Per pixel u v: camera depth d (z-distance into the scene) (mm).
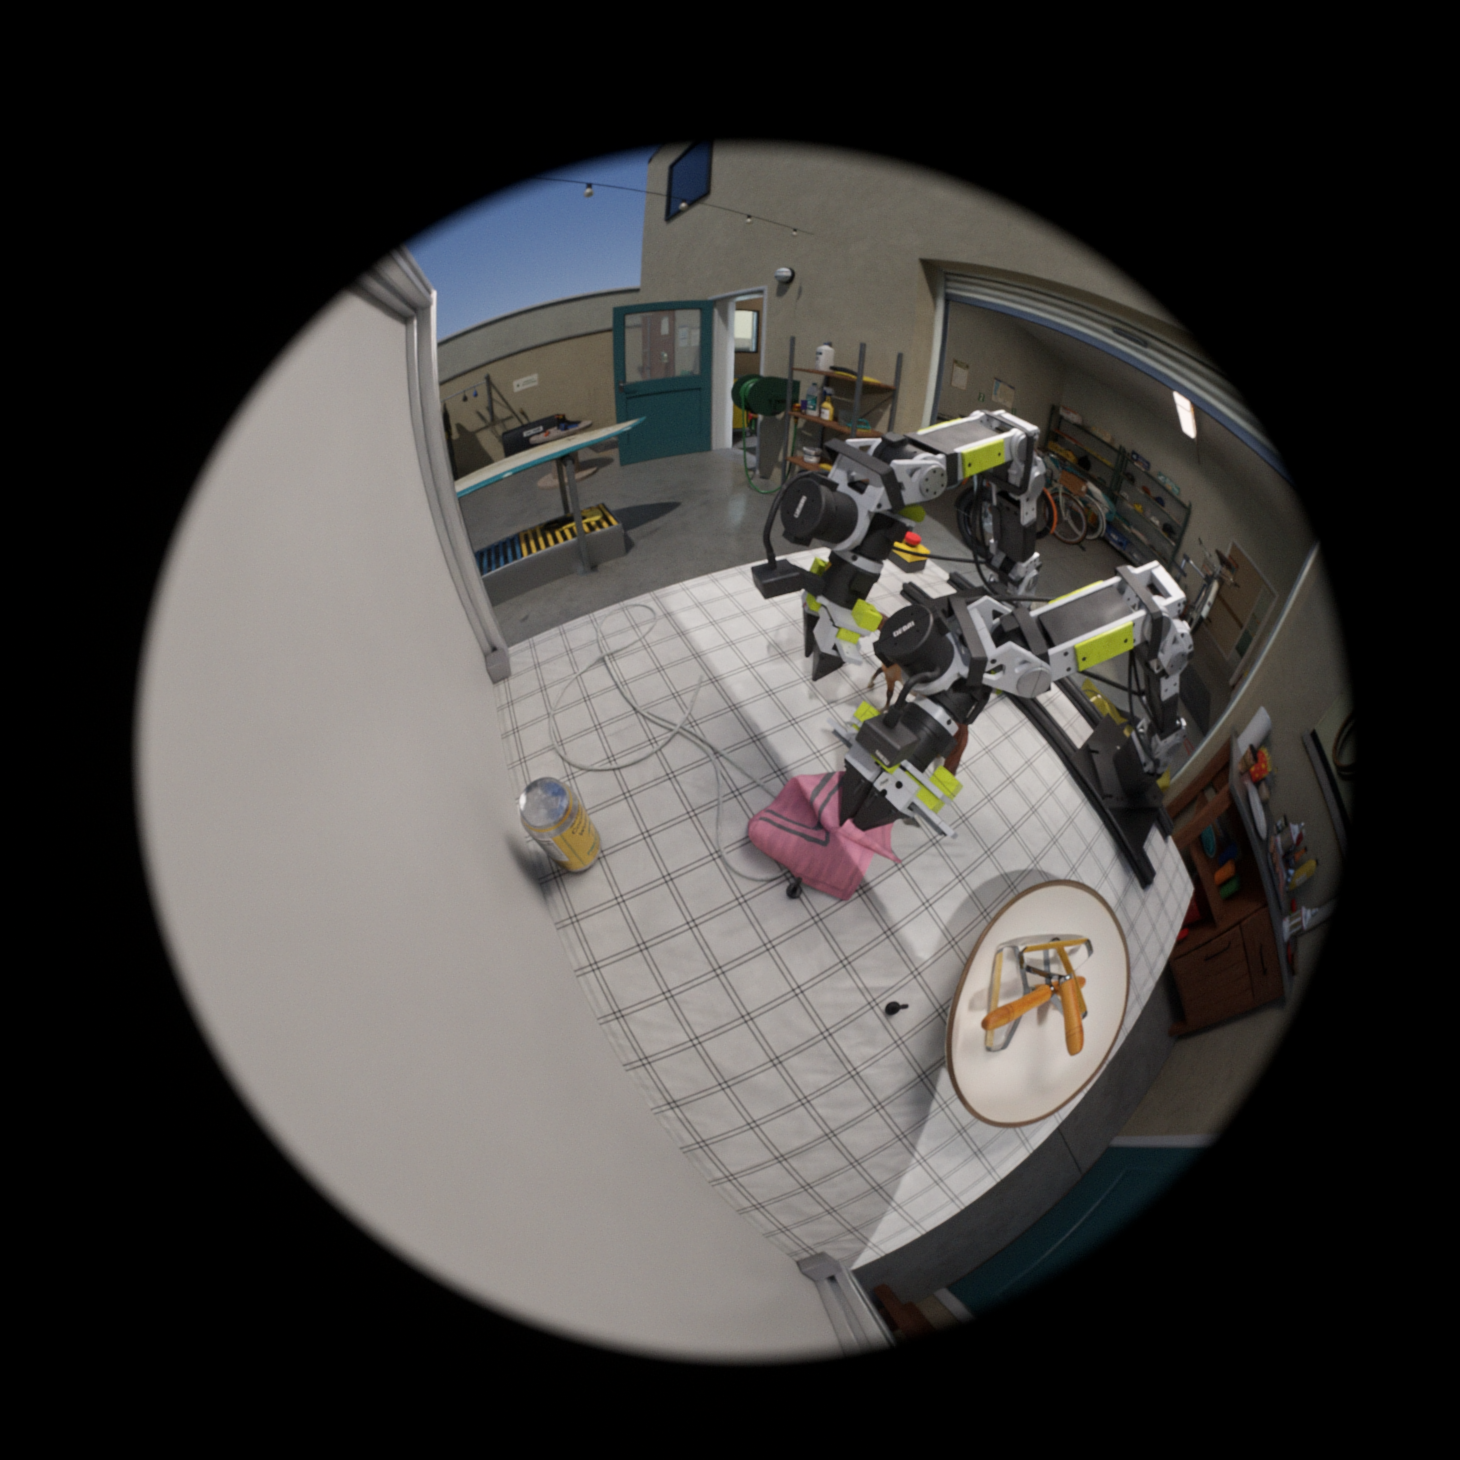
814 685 650
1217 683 2484
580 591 2213
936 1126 291
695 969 420
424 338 145
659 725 600
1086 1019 321
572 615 2086
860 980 413
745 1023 387
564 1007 310
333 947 78
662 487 3142
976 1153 249
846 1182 255
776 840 466
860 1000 400
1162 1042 690
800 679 656
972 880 477
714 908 461
